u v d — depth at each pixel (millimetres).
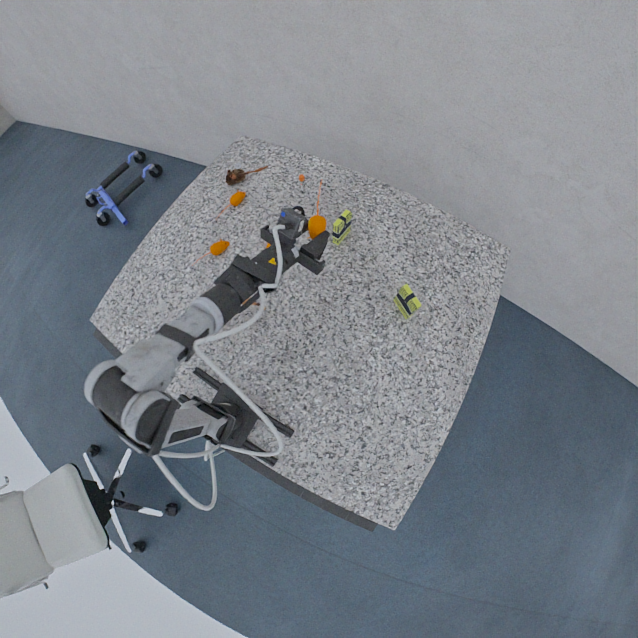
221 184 881
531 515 1147
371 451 629
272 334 718
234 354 701
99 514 763
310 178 882
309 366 693
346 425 649
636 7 217
